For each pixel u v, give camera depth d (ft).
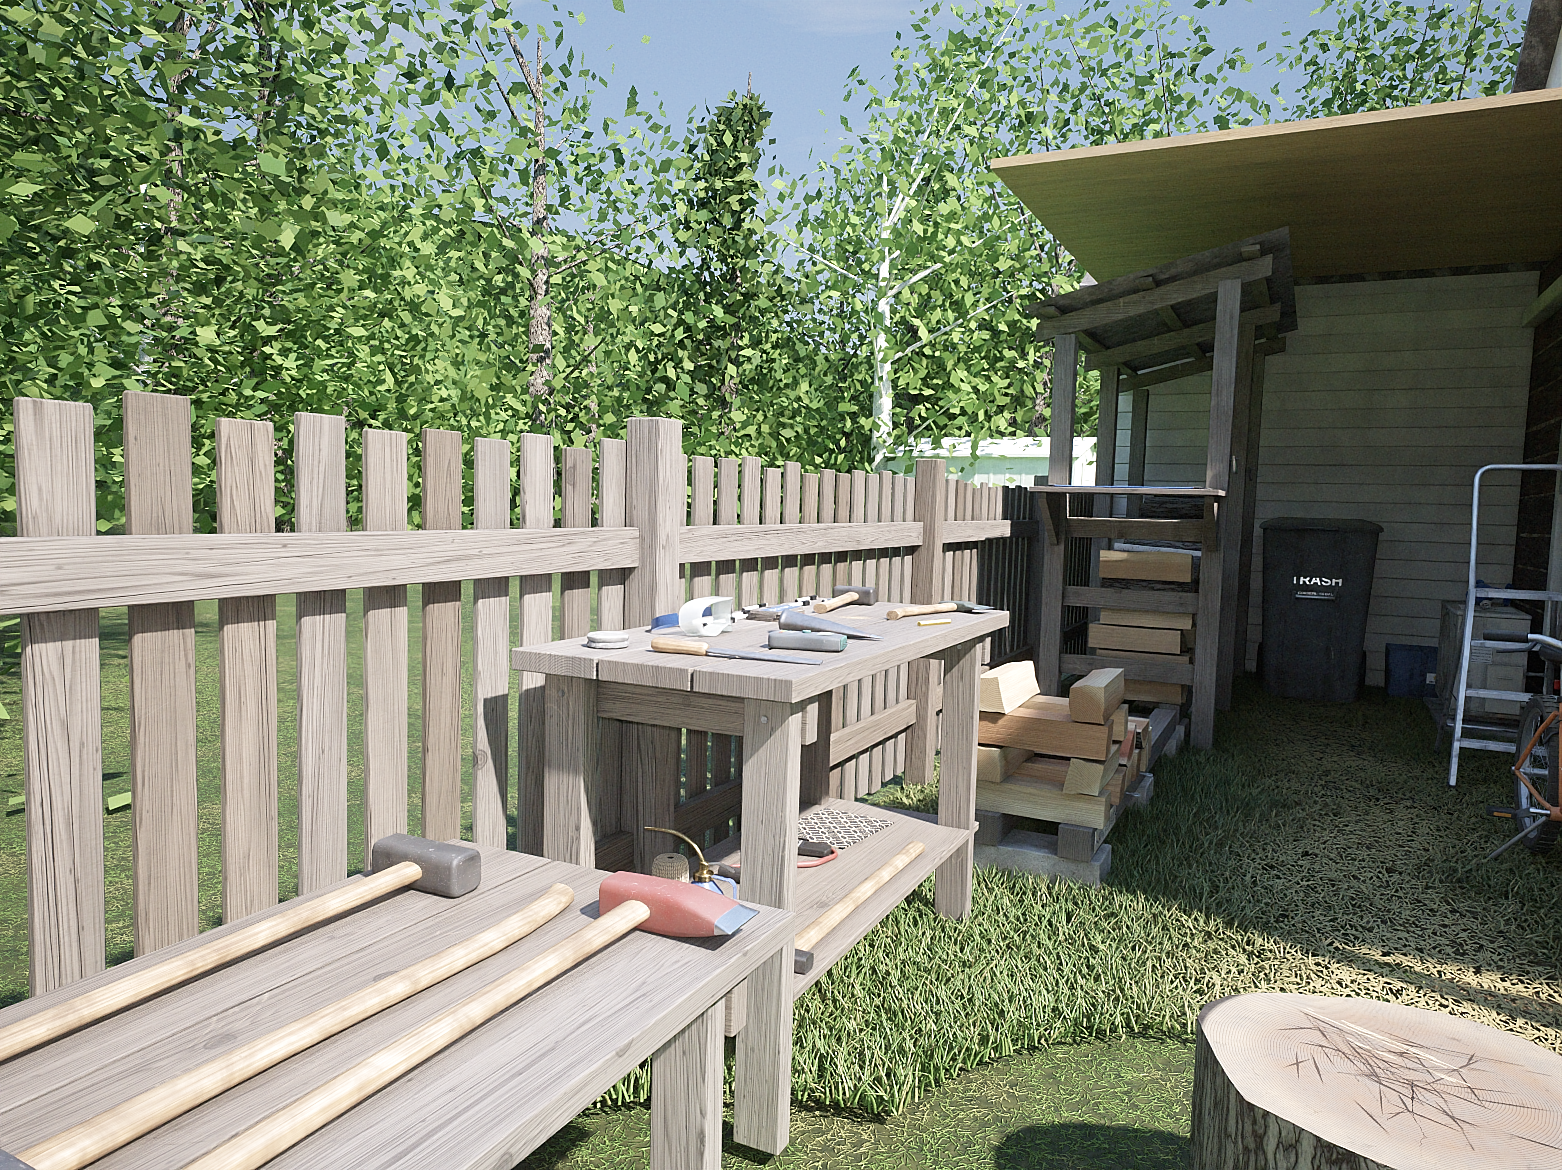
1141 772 12.493
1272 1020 5.188
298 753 5.283
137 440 4.442
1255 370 21.948
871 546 11.542
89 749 4.347
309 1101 3.112
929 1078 6.460
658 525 7.474
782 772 5.616
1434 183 15.419
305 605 5.226
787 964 5.733
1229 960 8.454
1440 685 19.109
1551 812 10.502
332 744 5.424
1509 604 20.870
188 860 4.763
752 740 5.685
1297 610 20.389
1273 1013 5.260
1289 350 22.282
